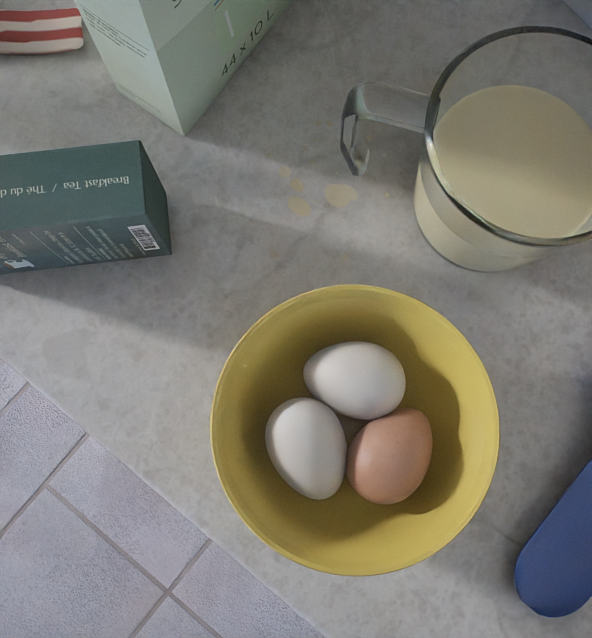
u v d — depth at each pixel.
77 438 1.307
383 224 0.429
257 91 0.444
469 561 0.395
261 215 0.430
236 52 0.426
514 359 0.415
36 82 0.444
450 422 0.382
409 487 0.358
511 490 0.402
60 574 1.265
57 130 0.438
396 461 0.353
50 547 1.273
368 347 0.372
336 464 0.361
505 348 0.416
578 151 0.370
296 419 0.359
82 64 0.446
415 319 0.373
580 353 0.416
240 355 0.363
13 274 0.422
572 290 0.423
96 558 1.270
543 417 0.409
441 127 0.371
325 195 0.432
